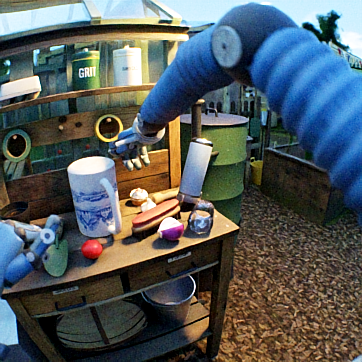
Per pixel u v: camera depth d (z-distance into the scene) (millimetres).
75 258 692
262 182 3046
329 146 188
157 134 698
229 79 340
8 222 408
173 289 1218
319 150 201
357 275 1605
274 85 216
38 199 883
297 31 200
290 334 1250
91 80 773
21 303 564
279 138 5701
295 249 2031
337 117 178
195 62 321
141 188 1075
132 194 985
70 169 734
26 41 673
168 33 929
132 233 798
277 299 1542
